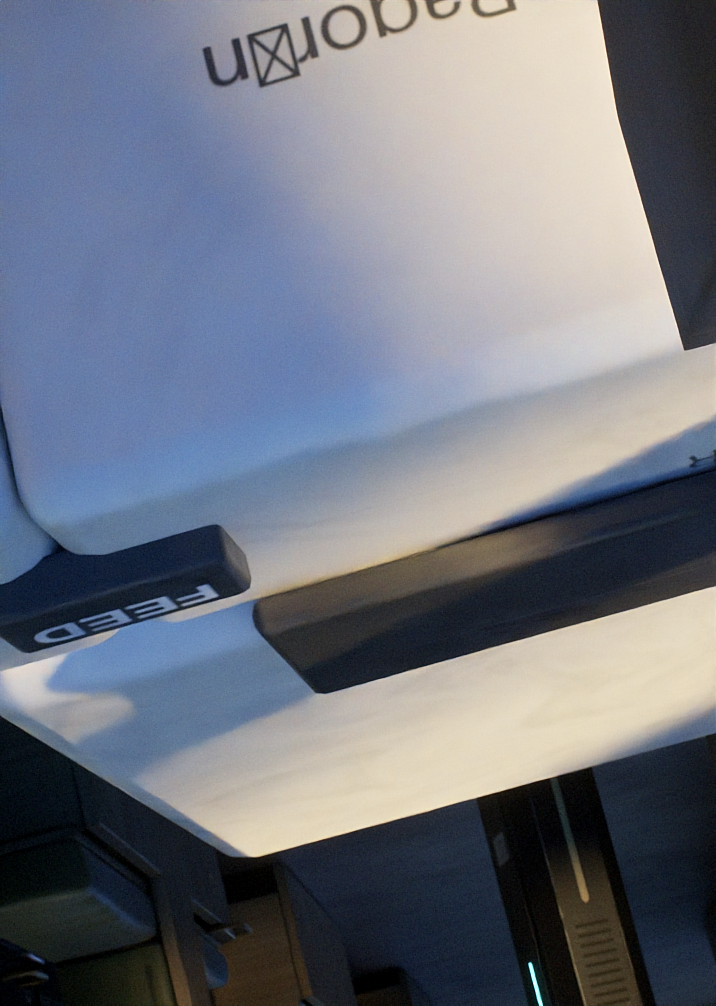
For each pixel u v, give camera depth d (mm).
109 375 235
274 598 269
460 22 239
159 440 233
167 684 291
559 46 236
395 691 321
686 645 335
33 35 247
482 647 295
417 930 7535
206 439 232
